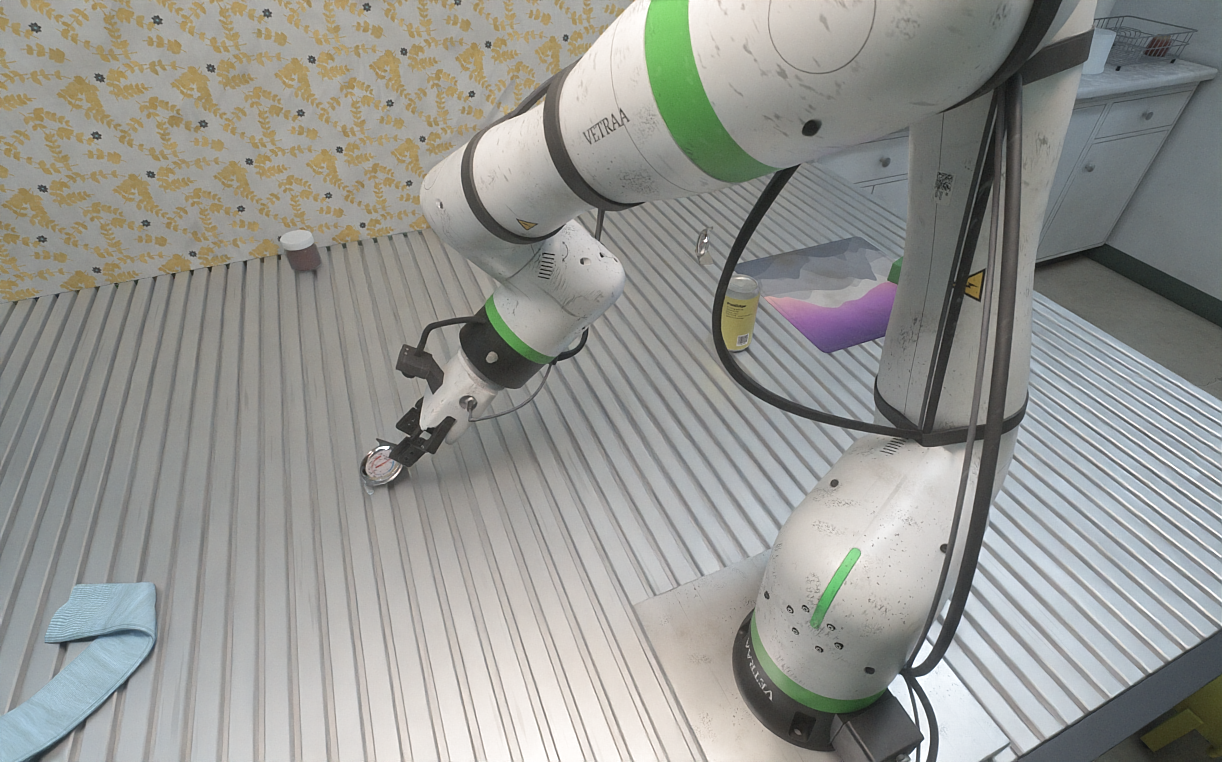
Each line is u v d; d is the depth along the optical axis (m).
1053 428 0.913
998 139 0.344
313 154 1.169
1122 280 2.938
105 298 1.128
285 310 1.108
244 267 1.239
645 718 0.613
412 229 1.339
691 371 0.999
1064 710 0.613
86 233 1.098
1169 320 2.692
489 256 0.603
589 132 0.383
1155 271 2.836
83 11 0.923
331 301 1.132
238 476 0.822
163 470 0.826
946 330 0.444
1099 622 0.684
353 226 1.283
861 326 1.098
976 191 0.426
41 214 1.054
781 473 0.839
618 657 0.658
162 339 1.059
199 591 0.705
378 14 1.075
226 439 0.870
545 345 0.679
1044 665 0.652
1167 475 0.848
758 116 0.302
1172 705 0.622
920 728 0.590
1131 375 1.009
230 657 0.651
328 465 0.837
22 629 0.658
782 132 0.306
